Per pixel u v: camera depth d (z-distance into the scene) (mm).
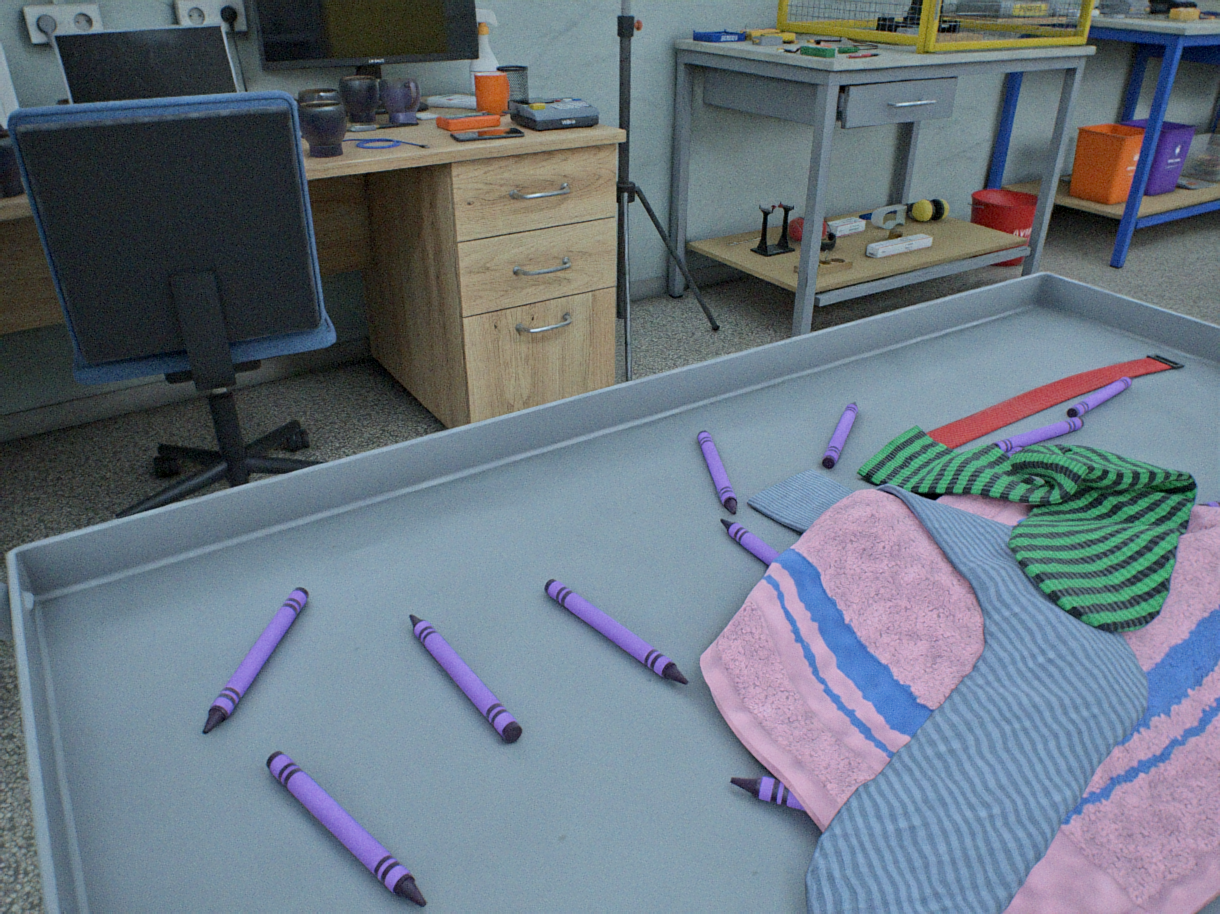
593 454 570
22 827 1279
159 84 1819
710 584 455
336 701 383
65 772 347
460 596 445
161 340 1565
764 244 3029
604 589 451
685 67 2857
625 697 386
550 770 351
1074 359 708
